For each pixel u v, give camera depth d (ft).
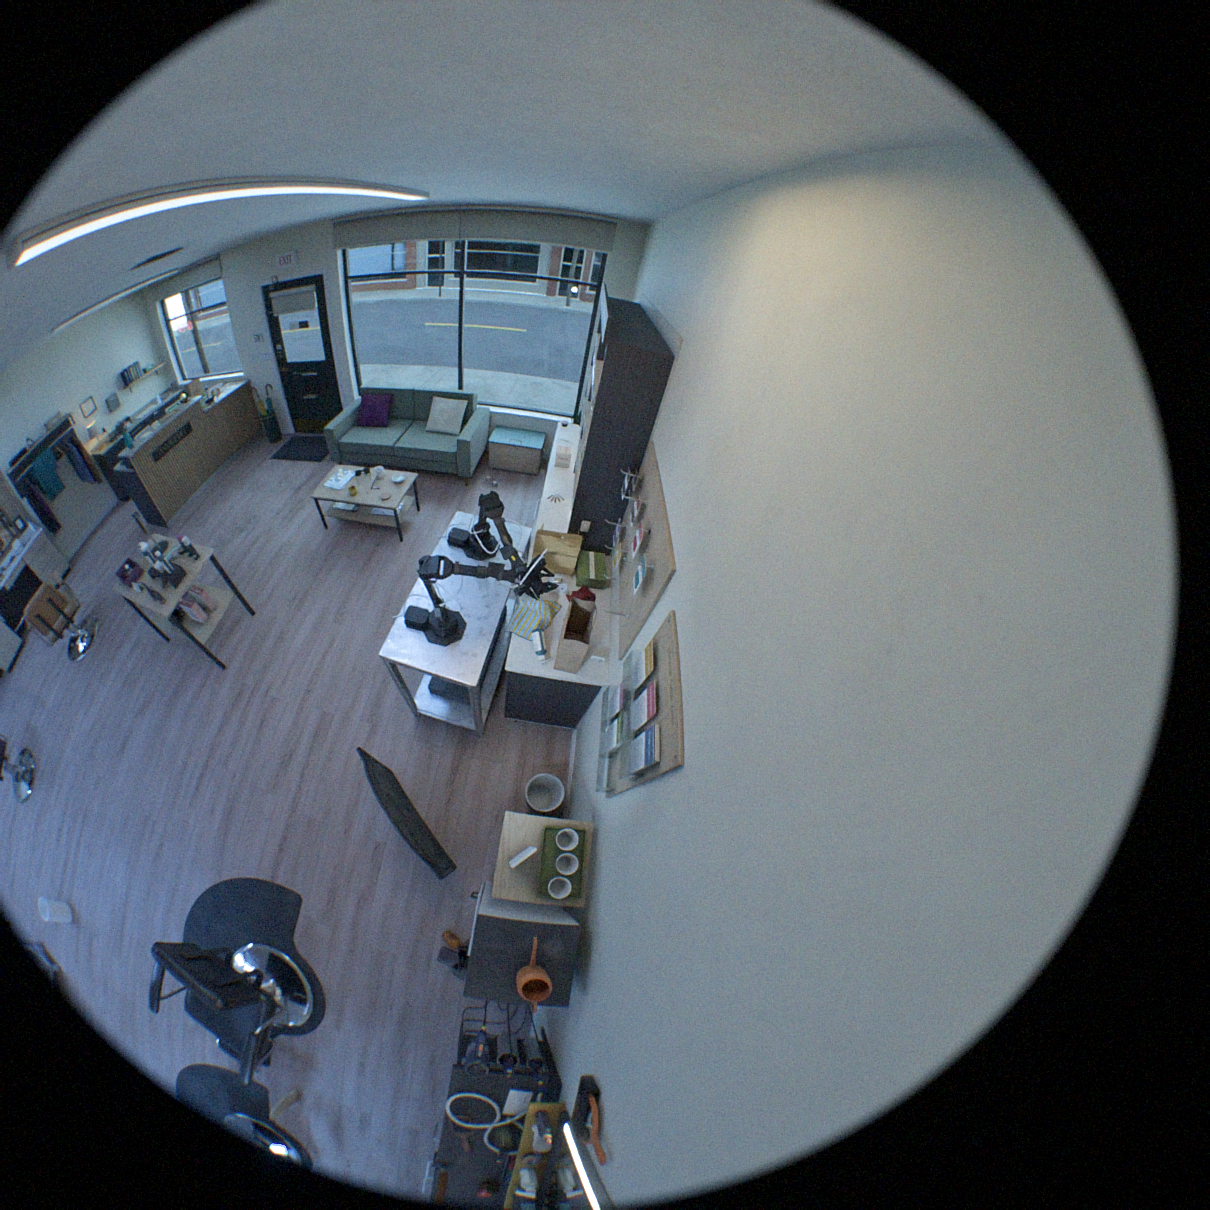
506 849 3.649
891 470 0.988
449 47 0.483
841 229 0.984
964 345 0.537
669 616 3.271
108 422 8.548
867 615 1.072
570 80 0.823
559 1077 1.657
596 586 6.503
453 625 5.382
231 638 7.653
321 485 9.743
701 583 2.790
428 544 10.577
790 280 1.574
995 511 0.524
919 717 0.722
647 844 2.519
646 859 2.432
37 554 5.414
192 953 1.770
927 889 0.414
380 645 8.323
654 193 3.429
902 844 0.591
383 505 9.416
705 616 2.611
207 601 6.781
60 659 5.303
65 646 5.641
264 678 7.208
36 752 3.162
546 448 13.797
